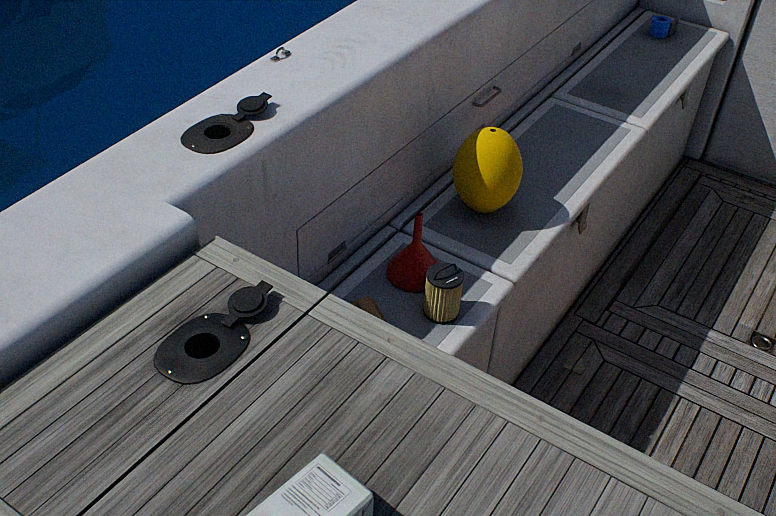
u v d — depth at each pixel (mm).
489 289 1624
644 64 2410
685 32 2594
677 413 2023
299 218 1470
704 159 2917
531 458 906
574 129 2108
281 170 1362
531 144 2044
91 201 1162
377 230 1759
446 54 1703
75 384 957
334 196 1545
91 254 1074
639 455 915
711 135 2862
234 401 949
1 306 994
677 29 2609
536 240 1751
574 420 949
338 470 808
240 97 1404
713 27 2640
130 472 870
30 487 850
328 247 1602
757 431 1991
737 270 2457
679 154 2847
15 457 877
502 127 2102
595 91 2270
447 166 1940
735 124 2783
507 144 1690
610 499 870
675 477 894
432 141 1812
